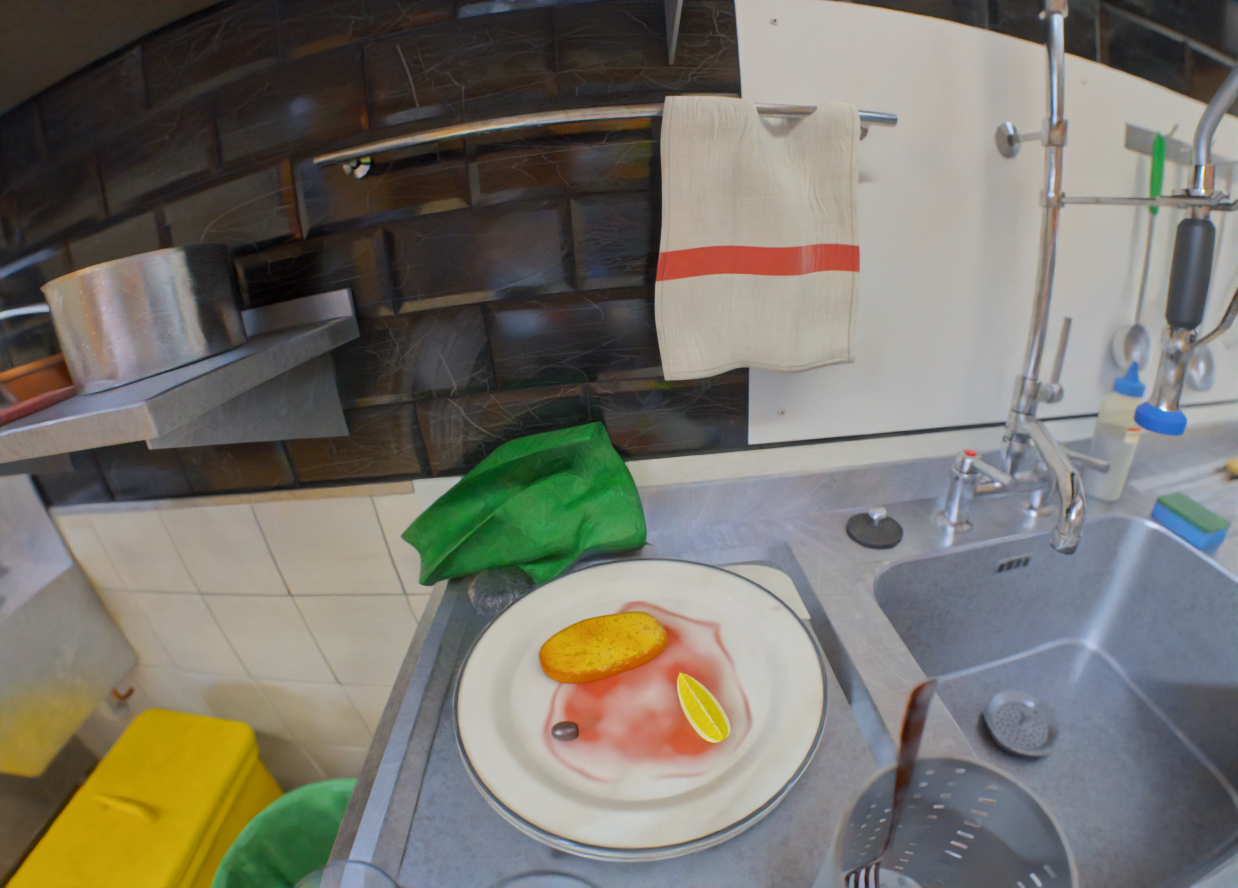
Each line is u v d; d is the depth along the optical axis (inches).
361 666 27.51
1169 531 18.03
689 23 15.29
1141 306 19.36
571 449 21.62
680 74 16.16
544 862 10.22
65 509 21.46
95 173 14.68
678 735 13.24
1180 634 16.68
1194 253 9.72
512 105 16.43
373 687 28.37
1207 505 19.53
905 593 20.60
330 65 14.72
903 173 17.84
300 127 15.62
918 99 16.49
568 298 19.67
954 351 21.28
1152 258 19.41
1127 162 17.25
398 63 15.10
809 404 21.98
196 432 11.68
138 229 16.17
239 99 14.66
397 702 14.78
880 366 21.41
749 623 17.00
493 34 14.99
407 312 19.47
